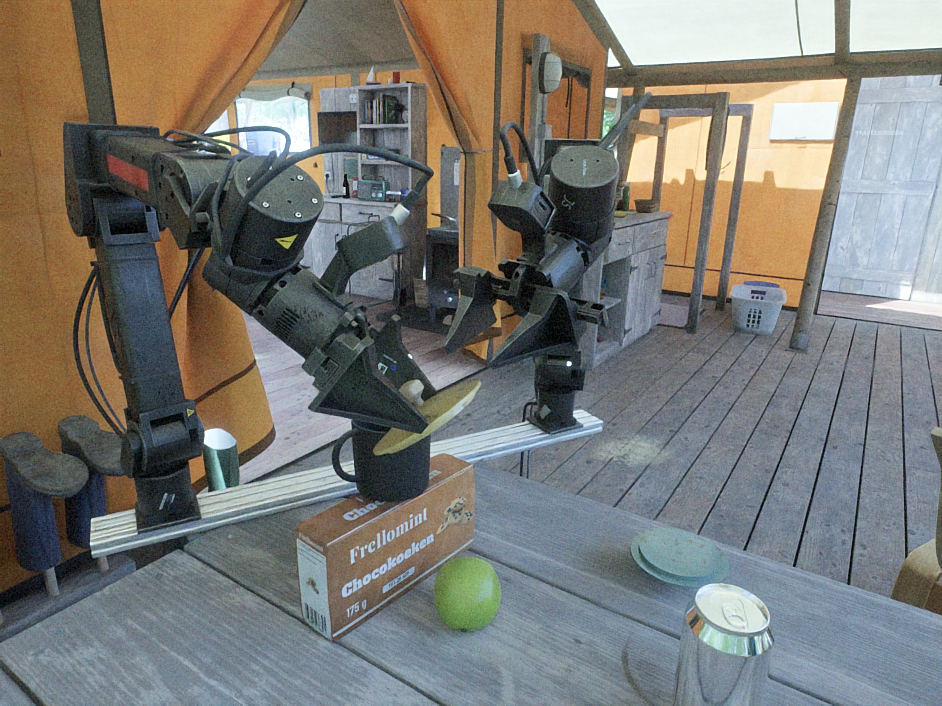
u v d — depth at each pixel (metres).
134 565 1.778
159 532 0.737
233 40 1.938
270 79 6.229
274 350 3.955
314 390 3.301
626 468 2.541
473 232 3.235
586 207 0.558
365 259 0.454
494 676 0.561
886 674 0.575
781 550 2.024
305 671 0.563
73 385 1.748
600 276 3.527
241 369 2.004
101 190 0.643
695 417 3.067
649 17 4.255
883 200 5.796
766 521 2.186
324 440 2.726
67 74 1.600
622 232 3.606
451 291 4.502
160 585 0.669
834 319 5.100
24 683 0.547
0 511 1.648
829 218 4.161
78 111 1.636
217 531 0.766
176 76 1.891
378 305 5.209
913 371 3.841
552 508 0.835
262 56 1.997
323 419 2.943
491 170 3.357
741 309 4.573
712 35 4.279
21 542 1.560
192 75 1.923
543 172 0.622
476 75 3.108
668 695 0.545
